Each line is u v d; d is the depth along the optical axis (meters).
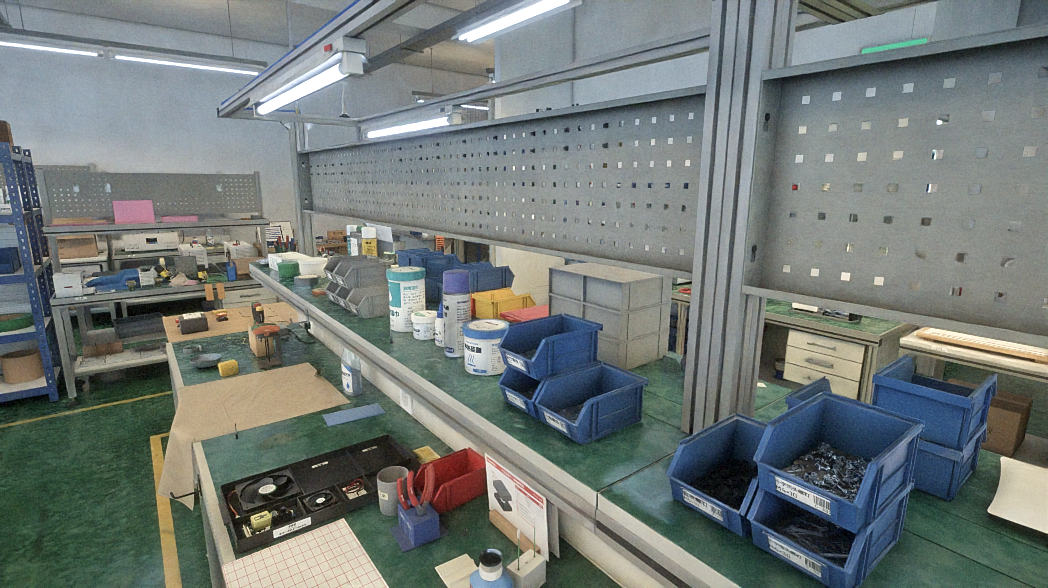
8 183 3.299
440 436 1.501
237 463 1.368
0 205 3.415
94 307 5.478
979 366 2.336
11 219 3.336
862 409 0.598
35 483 2.642
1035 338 0.495
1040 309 0.525
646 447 0.787
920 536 0.592
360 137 7.477
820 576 0.514
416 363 1.145
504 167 1.378
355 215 2.152
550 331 0.990
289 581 0.965
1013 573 0.536
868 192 0.634
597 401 0.793
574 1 3.089
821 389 0.864
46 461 2.848
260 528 1.089
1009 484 0.666
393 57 5.891
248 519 1.128
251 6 5.235
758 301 0.769
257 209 4.519
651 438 0.815
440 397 1.009
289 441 1.485
